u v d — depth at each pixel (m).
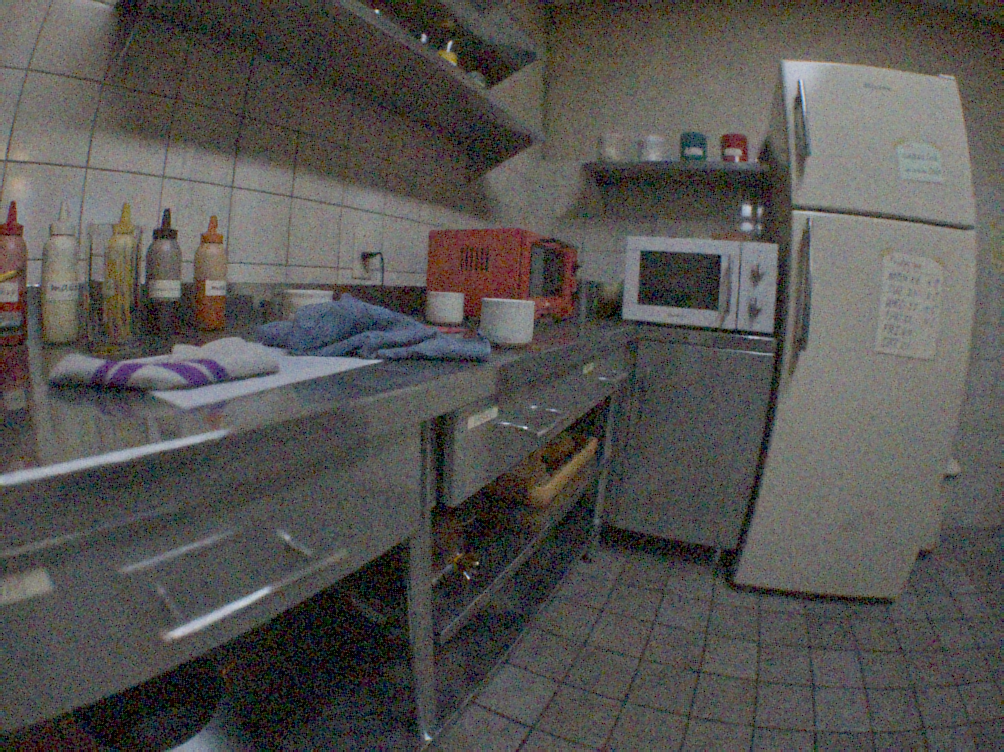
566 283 1.223
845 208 0.913
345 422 0.320
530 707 0.730
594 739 0.631
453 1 1.006
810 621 0.889
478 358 0.526
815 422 0.983
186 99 0.619
